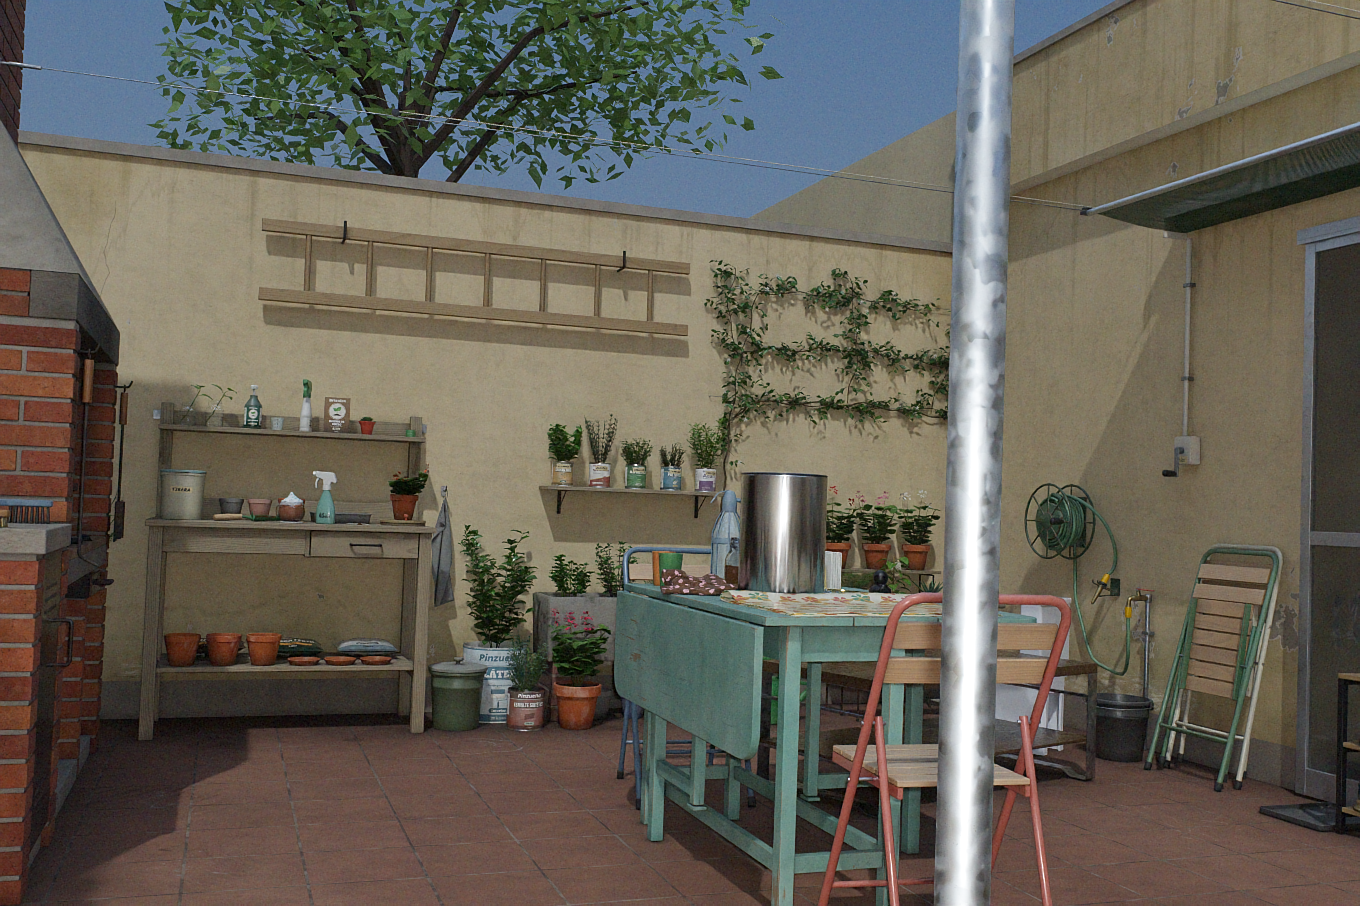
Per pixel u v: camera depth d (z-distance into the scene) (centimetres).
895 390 661.4
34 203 358.8
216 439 547.0
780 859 294.4
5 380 339.7
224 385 548.6
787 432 639.7
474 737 519.4
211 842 351.5
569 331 601.9
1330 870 364.7
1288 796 463.2
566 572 576.0
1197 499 527.5
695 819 397.3
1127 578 566.1
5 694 293.7
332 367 564.2
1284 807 438.8
